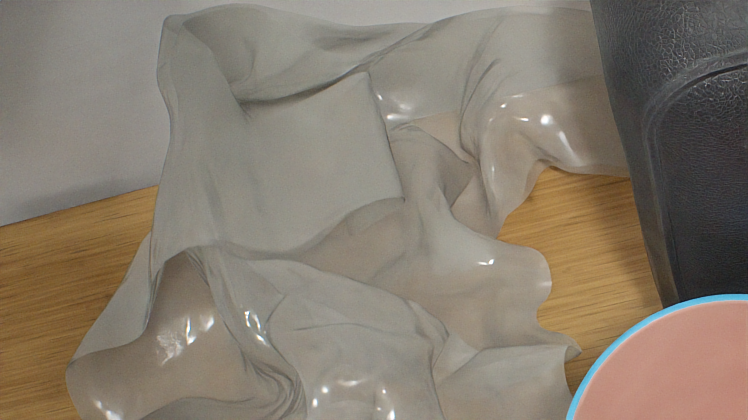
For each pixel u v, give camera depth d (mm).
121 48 657
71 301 706
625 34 466
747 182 493
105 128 703
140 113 698
